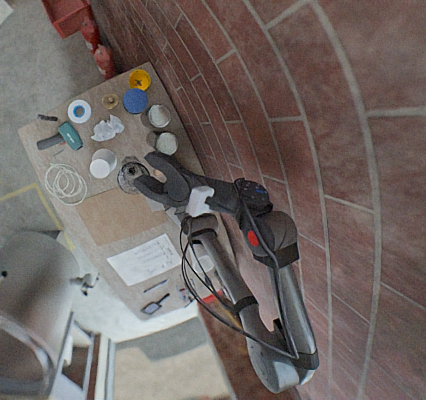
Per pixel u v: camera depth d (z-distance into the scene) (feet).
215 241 1.126
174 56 1.345
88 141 1.872
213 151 1.438
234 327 0.420
